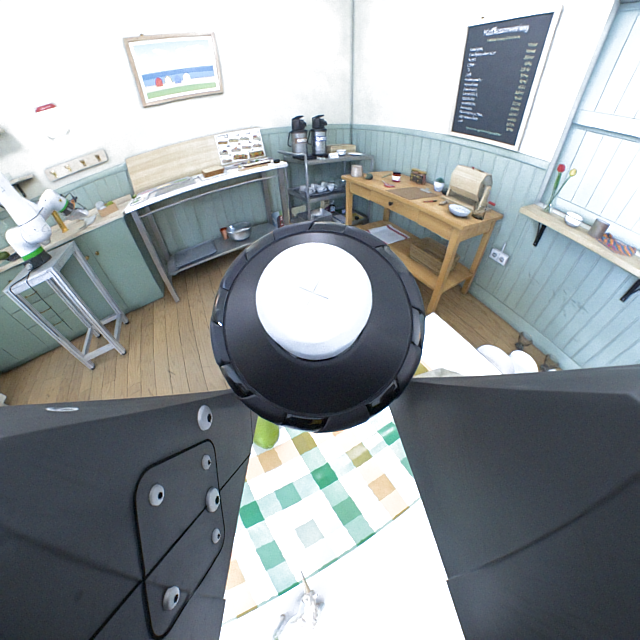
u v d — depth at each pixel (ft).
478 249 5.048
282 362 0.187
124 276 4.986
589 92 2.078
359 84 5.720
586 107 2.219
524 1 1.871
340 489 1.154
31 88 2.331
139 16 2.584
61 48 2.243
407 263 5.761
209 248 6.743
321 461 1.276
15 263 3.071
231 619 0.651
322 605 0.668
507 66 2.627
